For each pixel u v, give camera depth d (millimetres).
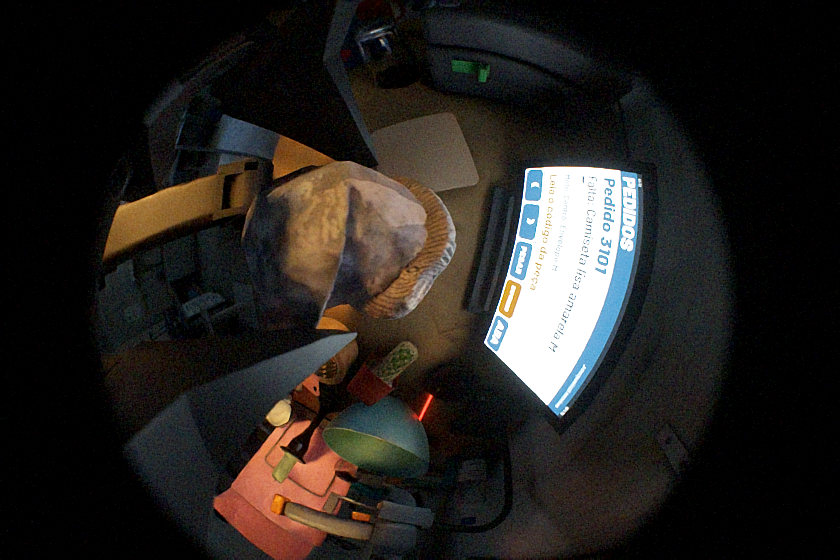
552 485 118
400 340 277
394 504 112
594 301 95
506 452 212
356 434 311
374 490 652
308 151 202
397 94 148
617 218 64
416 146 165
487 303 214
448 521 275
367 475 466
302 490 222
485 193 188
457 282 232
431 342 268
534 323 155
